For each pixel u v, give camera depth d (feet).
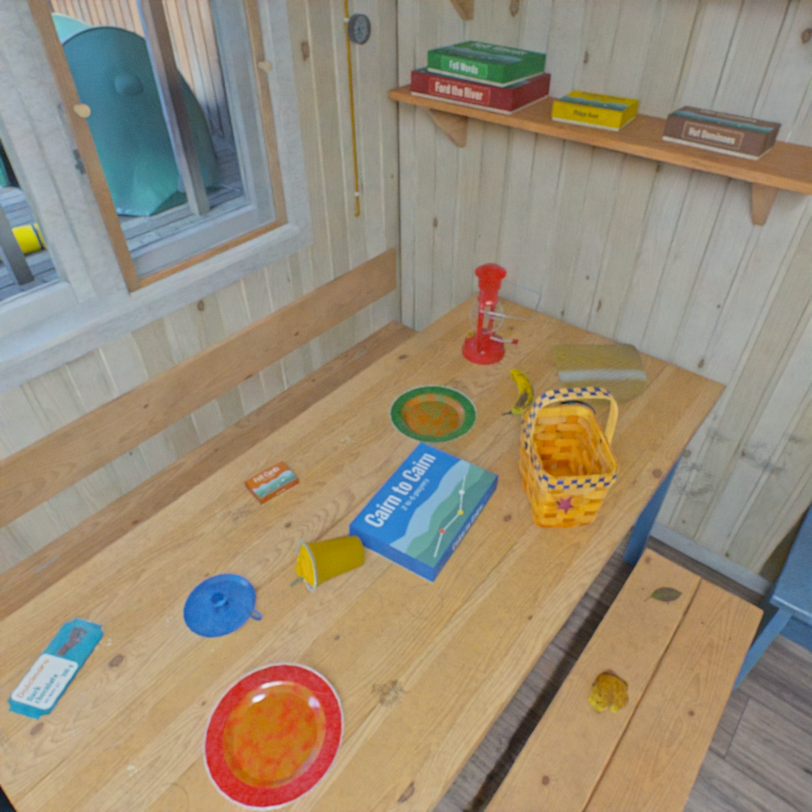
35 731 3.102
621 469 4.437
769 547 6.056
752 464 5.712
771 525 5.918
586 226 5.571
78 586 3.734
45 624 3.545
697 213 4.893
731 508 6.111
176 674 3.319
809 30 3.891
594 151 5.197
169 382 5.369
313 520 4.104
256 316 5.933
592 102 4.552
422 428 4.756
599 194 5.338
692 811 4.922
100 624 3.543
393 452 4.581
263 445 4.646
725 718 5.461
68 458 4.912
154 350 5.197
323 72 5.339
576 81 5.000
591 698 4.139
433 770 2.956
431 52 4.999
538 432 4.244
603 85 4.859
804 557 4.948
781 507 5.745
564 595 3.667
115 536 5.226
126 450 5.319
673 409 4.928
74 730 3.105
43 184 4.212
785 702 5.563
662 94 4.620
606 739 3.981
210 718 3.082
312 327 6.520
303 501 4.229
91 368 4.816
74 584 3.744
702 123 4.094
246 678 3.237
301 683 3.224
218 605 3.507
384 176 6.505
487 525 4.064
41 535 5.103
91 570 3.819
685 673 4.305
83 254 4.567
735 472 5.873
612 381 5.095
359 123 5.945
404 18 5.688
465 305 6.131
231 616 3.555
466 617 3.563
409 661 3.366
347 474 4.416
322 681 3.222
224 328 5.712
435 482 4.133
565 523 3.984
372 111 5.979
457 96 4.965
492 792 5.032
